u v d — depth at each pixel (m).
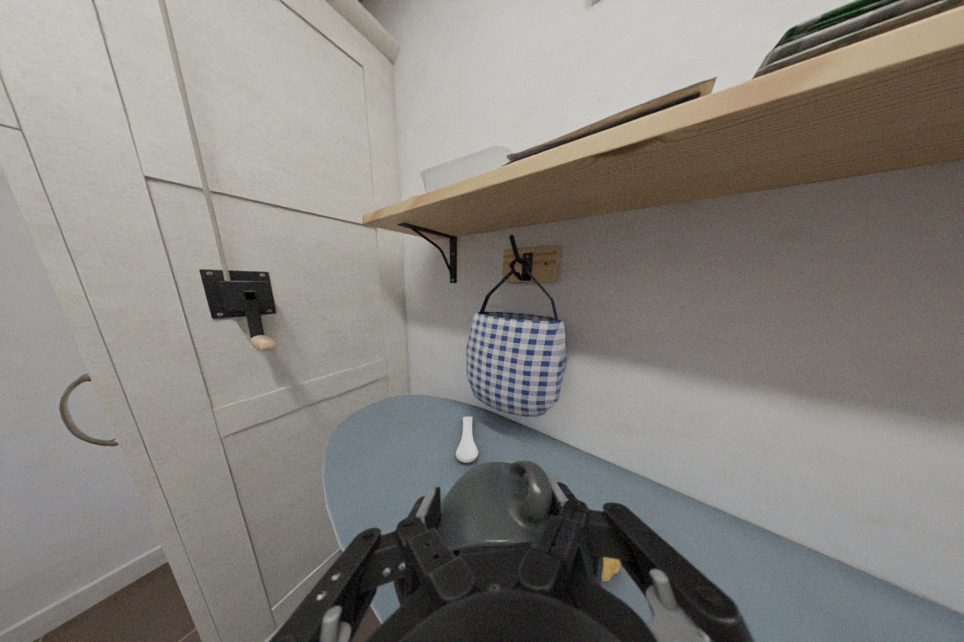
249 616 0.508
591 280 0.392
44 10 0.255
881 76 0.120
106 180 0.299
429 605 0.068
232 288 0.364
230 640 0.486
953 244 0.205
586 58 0.343
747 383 0.299
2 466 0.537
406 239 0.680
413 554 0.084
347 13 0.482
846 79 0.123
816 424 0.270
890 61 0.115
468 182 0.281
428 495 0.136
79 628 0.617
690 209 0.303
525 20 0.384
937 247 0.210
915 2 0.116
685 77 0.286
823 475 0.274
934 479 0.230
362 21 0.501
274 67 0.414
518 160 0.249
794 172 0.221
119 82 0.299
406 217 0.397
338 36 0.479
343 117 0.515
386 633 0.062
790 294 0.265
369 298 0.632
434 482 0.372
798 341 0.268
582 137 0.209
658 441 0.373
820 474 0.275
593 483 0.374
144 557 0.723
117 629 0.617
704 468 0.342
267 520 0.513
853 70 0.121
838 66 0.123
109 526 0.670
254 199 0.414
